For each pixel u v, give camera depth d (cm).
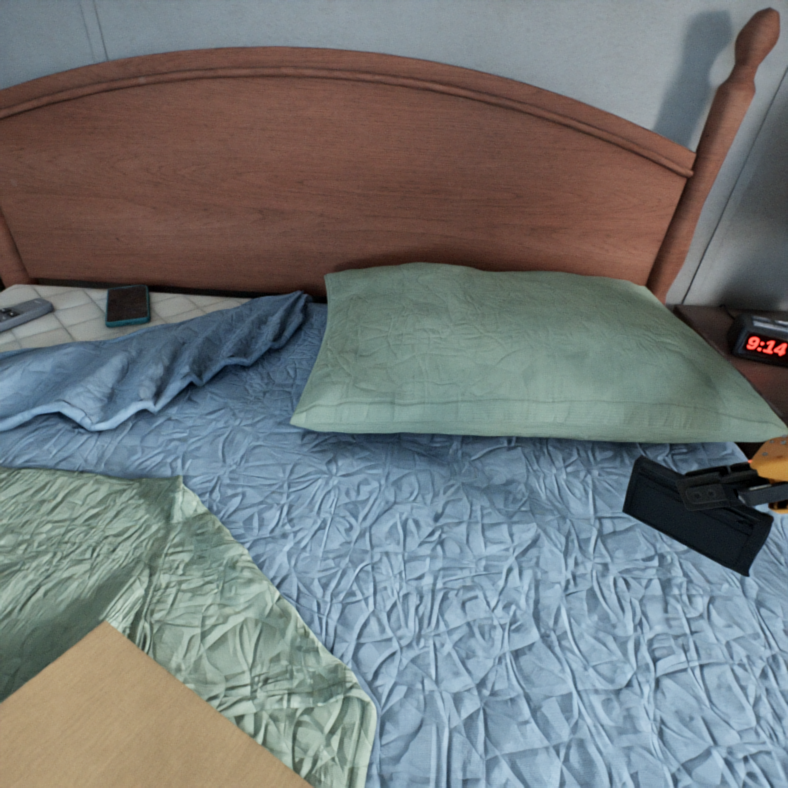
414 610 49.5
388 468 65.2
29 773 35.5
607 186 92.0
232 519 57.0
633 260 100.3
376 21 83.6
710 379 65.9
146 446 66.0
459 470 65.7
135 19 84.7
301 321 91.9
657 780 38.9
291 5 82.7
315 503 59.9
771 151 93.0
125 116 88.1
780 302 111.1
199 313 96.0
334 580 51.8
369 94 84.6
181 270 105.3
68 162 93.1
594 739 40.9
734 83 81.1
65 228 100.8
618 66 86.0
